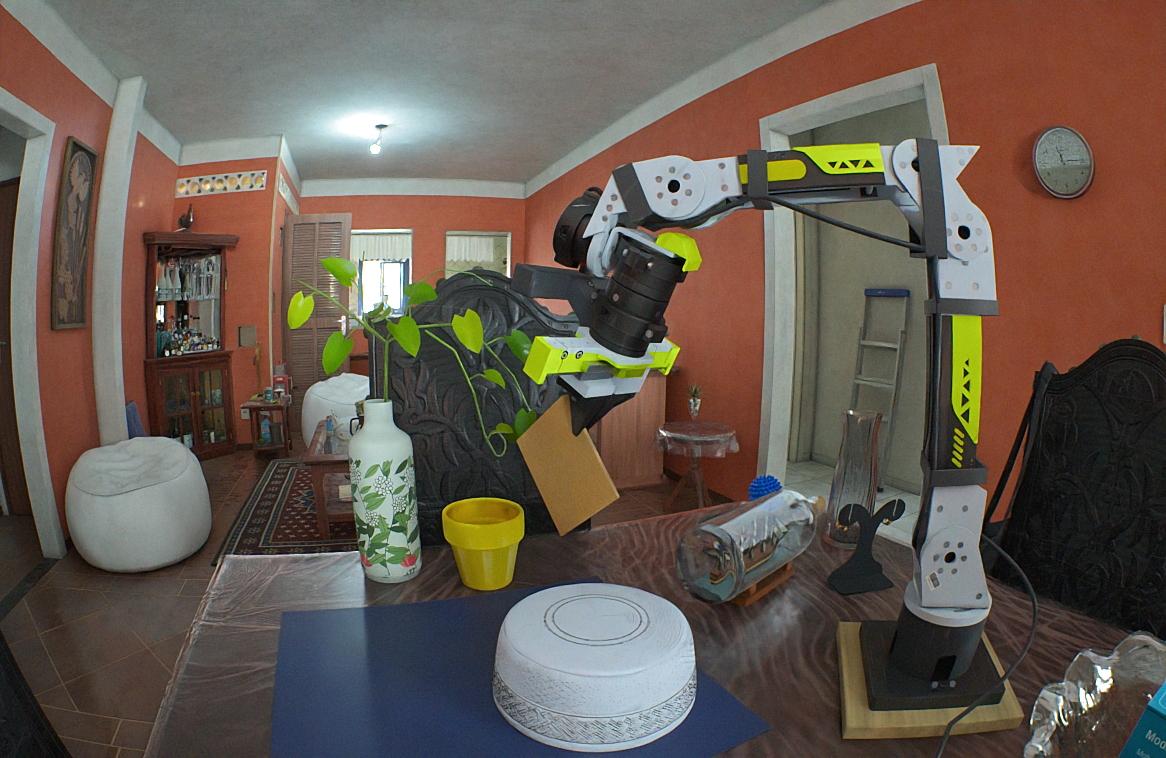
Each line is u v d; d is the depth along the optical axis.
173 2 1.548
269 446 3.987
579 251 0.488
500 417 1.064
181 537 1.981
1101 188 1.030
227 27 1.980
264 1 1.853
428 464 1.013
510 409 1.072
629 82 3.444
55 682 0.911
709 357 3.327
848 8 1.911
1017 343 1.464
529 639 0.420
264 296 4.077
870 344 3.465
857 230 0.368
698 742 0.378
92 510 1.648
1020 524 0.720
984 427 1.617
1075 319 1.218
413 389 1.001
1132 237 0.951
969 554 0.357
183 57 2.120
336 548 2.444
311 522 2.737
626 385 0.531
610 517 3.065
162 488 1.936
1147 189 0.854
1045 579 0.643
